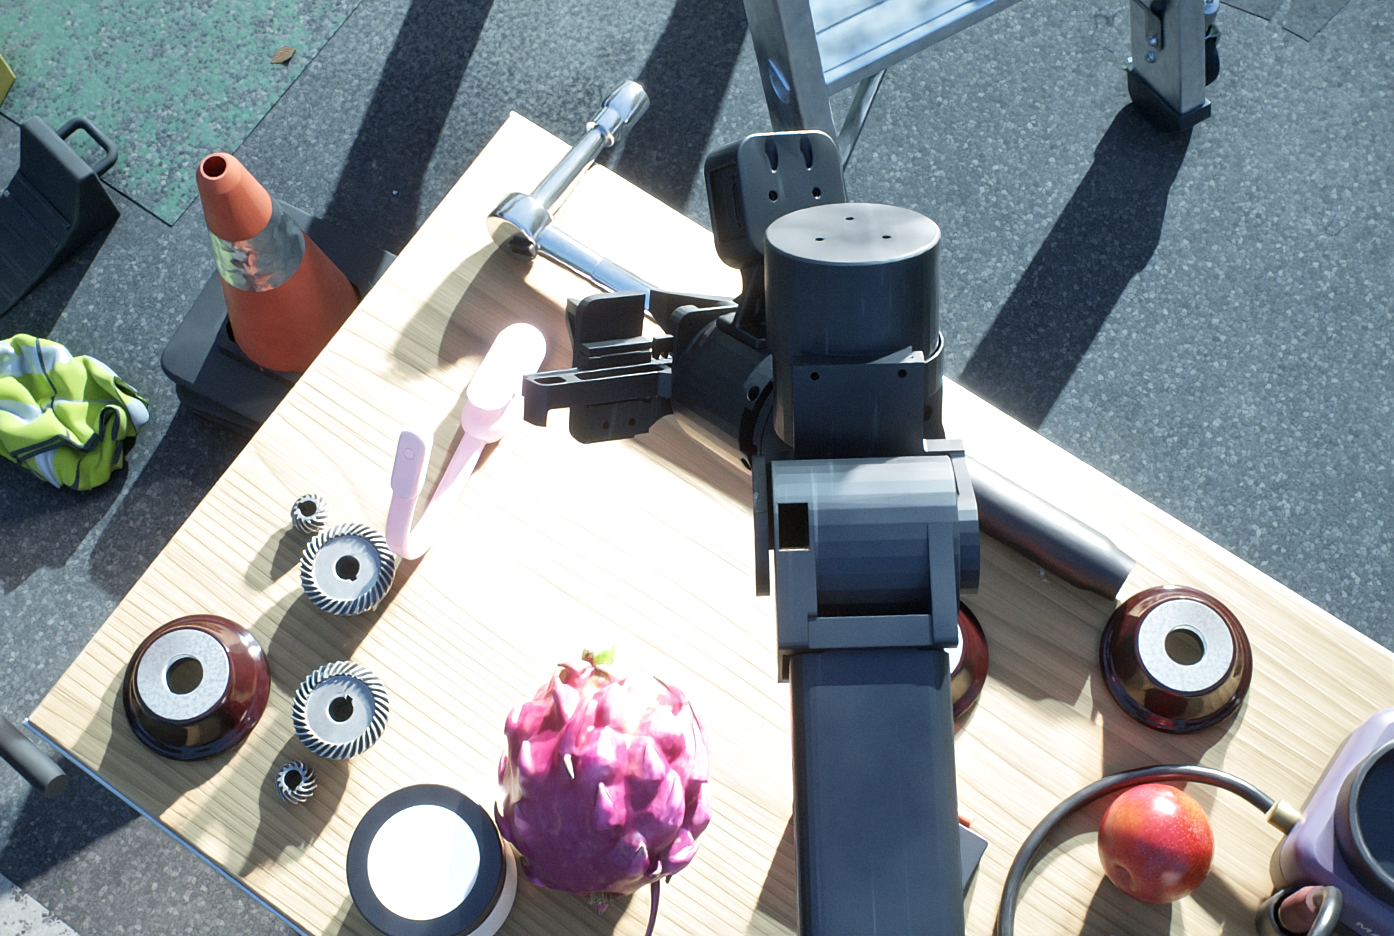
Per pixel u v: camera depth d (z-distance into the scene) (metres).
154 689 1.090
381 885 1.016
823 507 0.654
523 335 1.162
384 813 1.028
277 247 1.746
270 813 1.097
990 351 1.993
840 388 0.688
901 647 0.642
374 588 1.114
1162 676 1.069
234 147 2.107
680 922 1.068
